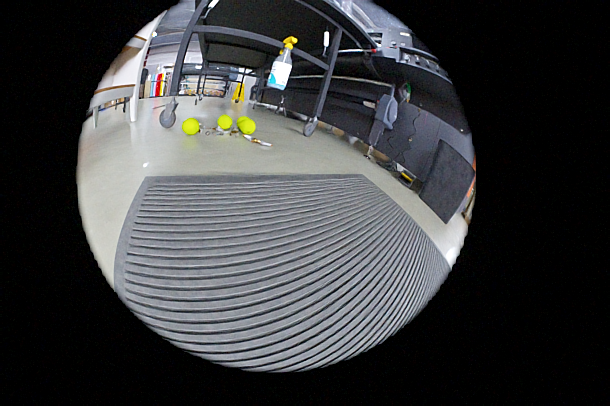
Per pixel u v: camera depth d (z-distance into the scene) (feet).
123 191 0.471
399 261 0.490
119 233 0.287
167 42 11.435
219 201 0.670
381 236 0.666
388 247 0.582
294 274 0.425
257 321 0.242
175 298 0.224
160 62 14.651
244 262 0.441
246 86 18.824
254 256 0.463
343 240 0.613
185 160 0.956
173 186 0.649
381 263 0.481
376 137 2.470
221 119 1.803
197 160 1.002
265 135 2.073
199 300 0.257
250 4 1.131
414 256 0.495
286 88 5.727
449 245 0.525
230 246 0.485
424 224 0.902
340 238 0.627
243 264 0.422
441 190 1.163
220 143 1.410
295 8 1.200
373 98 3.022
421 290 0.240
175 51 14.606
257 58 5.363
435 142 1.572
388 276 0.402
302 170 1.287
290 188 0.933
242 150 1.368
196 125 1.400
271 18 1.722
